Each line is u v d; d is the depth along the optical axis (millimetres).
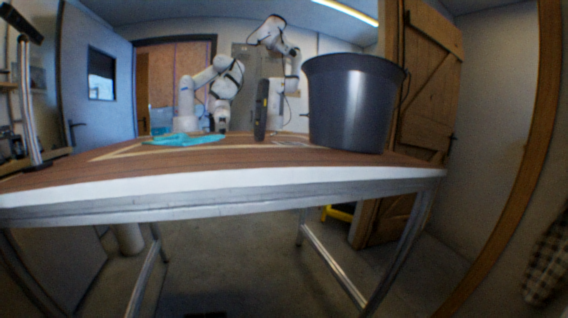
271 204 236
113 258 990
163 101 5329
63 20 399
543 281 161
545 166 211
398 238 1449
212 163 217
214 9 1357
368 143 390
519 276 278
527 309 214
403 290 927
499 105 719
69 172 172
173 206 202
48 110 657
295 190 239
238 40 1729
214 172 186
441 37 720
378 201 1198
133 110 1699
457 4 627
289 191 237
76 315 506
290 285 1029
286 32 1821
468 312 451
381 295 555
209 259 1185
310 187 245
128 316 495
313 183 244
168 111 5466
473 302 441
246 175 199
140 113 1977
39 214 126
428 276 1006
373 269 1142
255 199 236
